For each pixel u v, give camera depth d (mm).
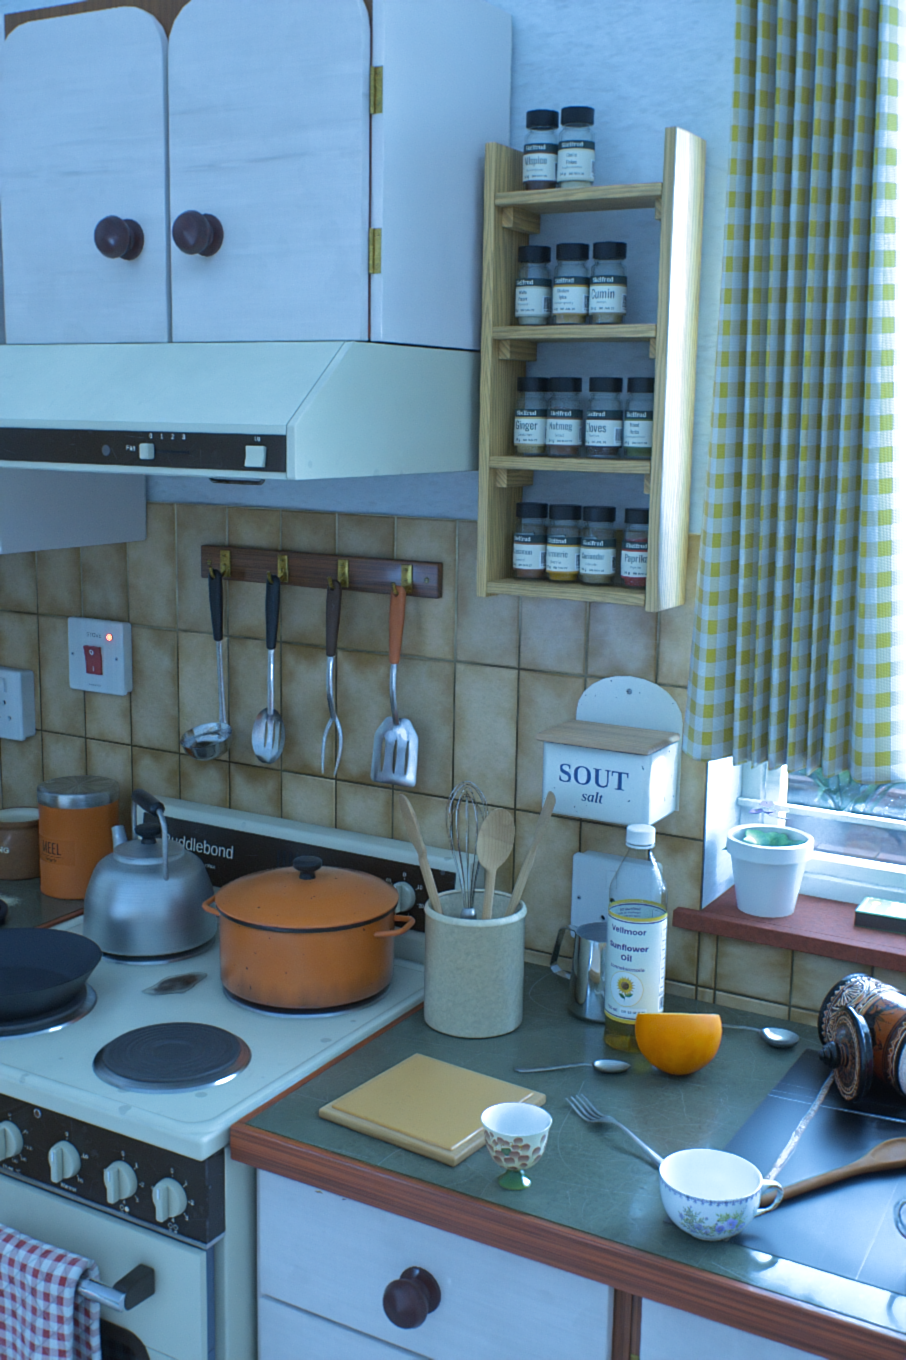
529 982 1989
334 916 1858
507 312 1871
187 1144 1563
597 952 1844
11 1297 1637
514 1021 1828
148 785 2381
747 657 1774
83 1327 1636
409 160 1699
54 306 1908
